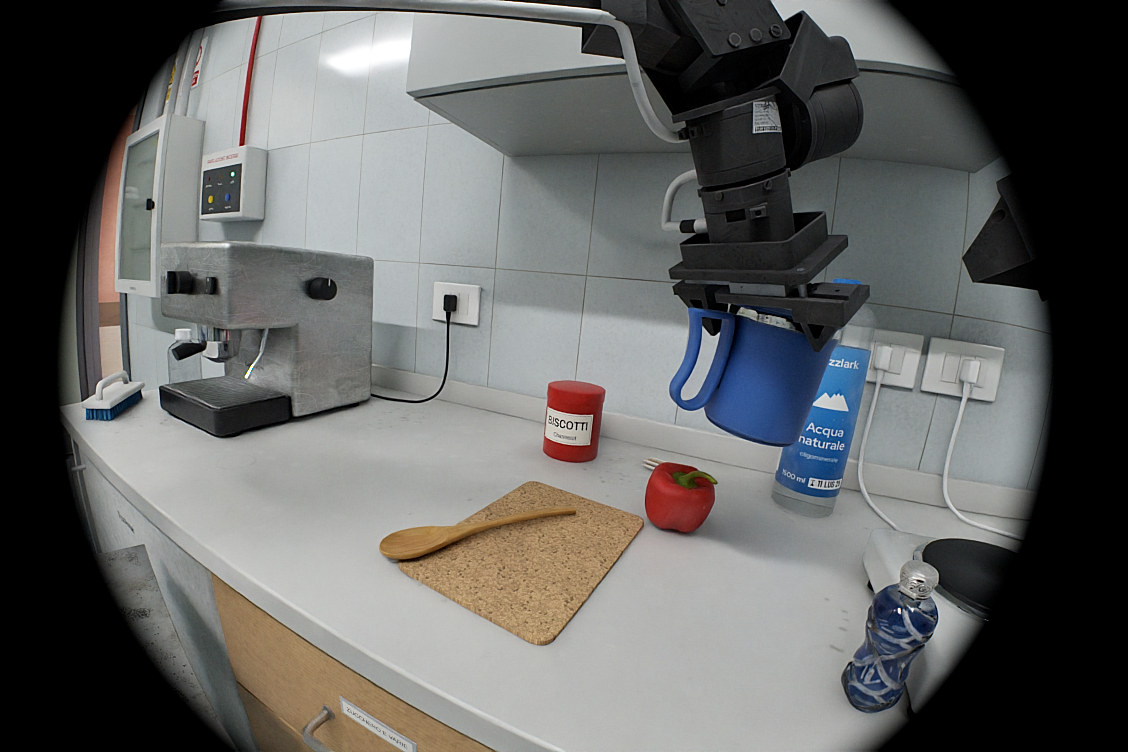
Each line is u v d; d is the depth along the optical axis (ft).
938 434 2.007
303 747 1.332
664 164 2.388
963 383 1.907
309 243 3.598
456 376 3.146
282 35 3.494
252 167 3.593
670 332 2.499
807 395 1.036
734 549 1.551
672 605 1.227
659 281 2.487
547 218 2.709
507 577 1.267
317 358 2.444
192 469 1.679
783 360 1.005
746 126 0.781
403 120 3.051
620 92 1.694
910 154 1.793
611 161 2.503
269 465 1.829
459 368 3.126
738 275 0.918
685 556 1.487
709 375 1.133
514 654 1.002
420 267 3.149
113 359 8.069
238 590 1.169
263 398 2.238
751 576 1.389
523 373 2.921
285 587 1.115
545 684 0.922
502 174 2.792
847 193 2.045
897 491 2.074
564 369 2.796
